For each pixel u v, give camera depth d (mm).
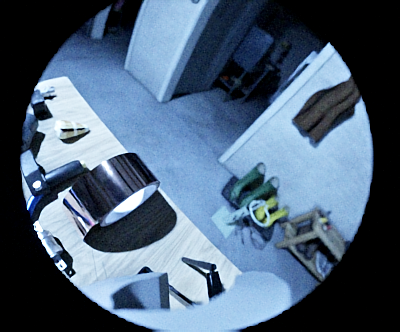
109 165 168
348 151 1011
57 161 219
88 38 1993
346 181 1092
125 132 1328
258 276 76
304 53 3834
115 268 181
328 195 1219
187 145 1623
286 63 4214
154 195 270
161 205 266
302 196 1360
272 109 1202
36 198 164
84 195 155
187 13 1220
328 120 960
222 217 1288
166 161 1360
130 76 1881
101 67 1710
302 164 1252
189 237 256
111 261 184
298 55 3945
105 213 151
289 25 3623
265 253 1277
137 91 1761
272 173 1440
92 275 163
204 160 1612
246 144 1465
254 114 3272
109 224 198
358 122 897
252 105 3598
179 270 217
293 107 1120
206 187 1406
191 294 203
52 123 248
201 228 1143
